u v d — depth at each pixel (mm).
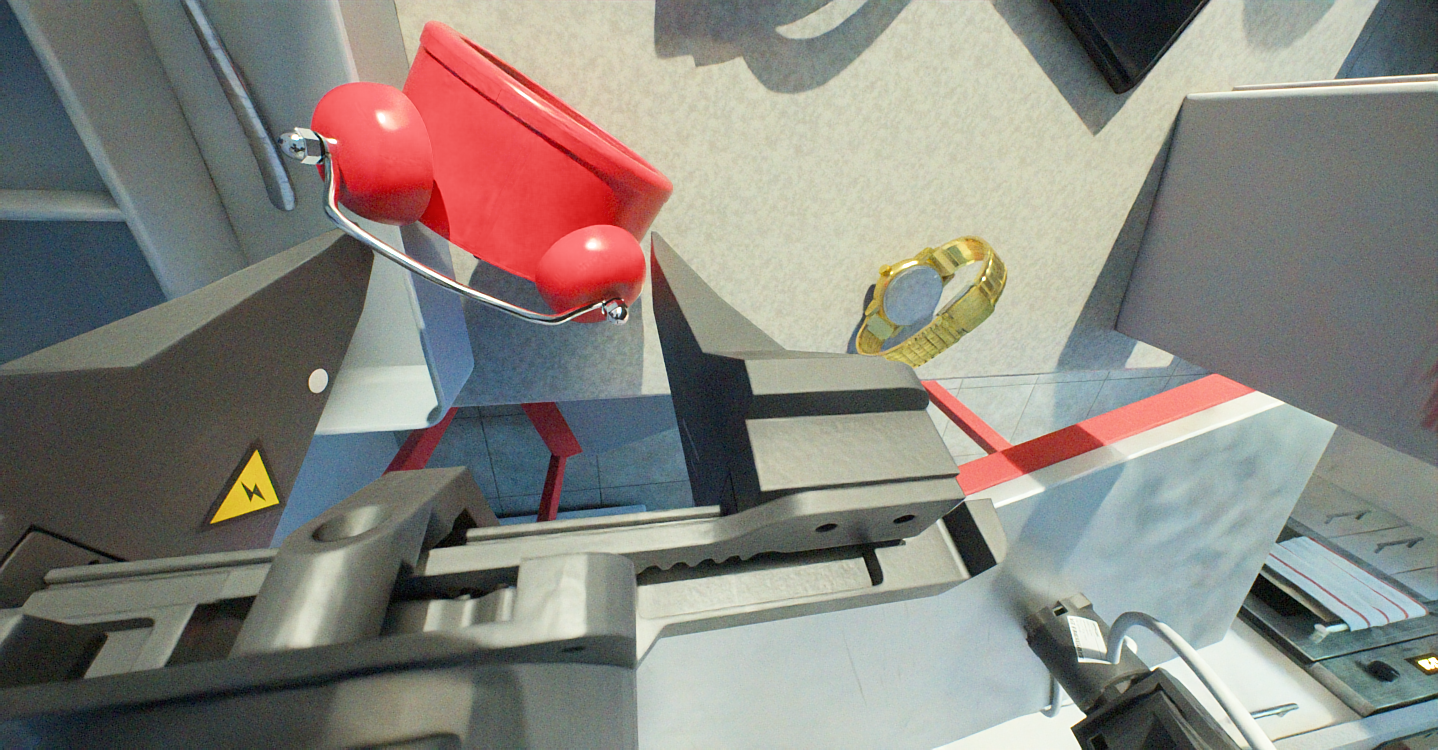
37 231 165
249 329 82
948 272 236
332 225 181
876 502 59
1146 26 197
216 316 76
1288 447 335
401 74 156
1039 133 221
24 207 135
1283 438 329
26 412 55
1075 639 354
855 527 63
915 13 188
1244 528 380
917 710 426
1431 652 1158
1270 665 1148
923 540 75
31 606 54
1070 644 354
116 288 177
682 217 209
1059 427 1691
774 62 187
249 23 150
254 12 149
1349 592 1221
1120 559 366
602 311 124
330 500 952
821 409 64
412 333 206
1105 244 259
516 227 119
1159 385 1686
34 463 56
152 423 68
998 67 204
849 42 188
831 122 201
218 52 146
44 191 157
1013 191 233
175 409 71
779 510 58
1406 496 1643
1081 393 1628
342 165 98
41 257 168
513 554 55
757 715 374
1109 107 222
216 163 165
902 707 417
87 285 175
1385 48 1223
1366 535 1567
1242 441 321
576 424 925
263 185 171
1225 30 215
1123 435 323
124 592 56
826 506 57
